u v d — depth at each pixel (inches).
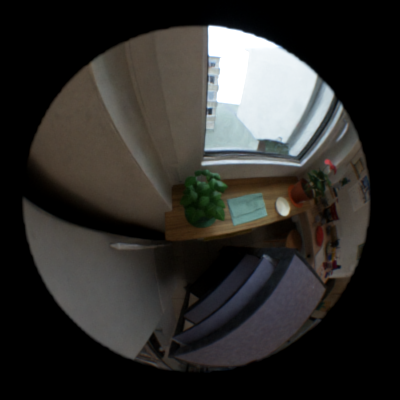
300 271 7.17
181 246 47.02
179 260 44.30
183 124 7.58
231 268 21.24
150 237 48.55
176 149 10.18
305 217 23.51
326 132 4.95
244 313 6.59
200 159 12.10
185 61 2.45
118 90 2.42
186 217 15.32
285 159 13.75
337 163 5.92
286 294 6.16
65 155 2.81
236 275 20.00
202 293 31.77
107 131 3.35
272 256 11.88
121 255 12.16
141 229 32.32
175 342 5.24
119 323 3.94
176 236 14.81
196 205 9.71
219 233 14.90
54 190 4.54
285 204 15.74
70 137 2.16
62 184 4.72
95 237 8.12
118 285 8.75
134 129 5.35
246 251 21.60
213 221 15.03
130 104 4.11
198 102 5.78
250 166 14.12
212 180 7.31
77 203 9.01
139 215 16.95
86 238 6.66
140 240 19.37
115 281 8.61
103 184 7.19
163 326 15.72
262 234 47.92
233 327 5.21
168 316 22.57
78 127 2.09
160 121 7.53
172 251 43.87
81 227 6.35
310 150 10.42
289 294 6.02
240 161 13.48
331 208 16.74
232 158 13.68
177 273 41.65
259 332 3.73
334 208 14.94
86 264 5.36
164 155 11.66
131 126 4.90
